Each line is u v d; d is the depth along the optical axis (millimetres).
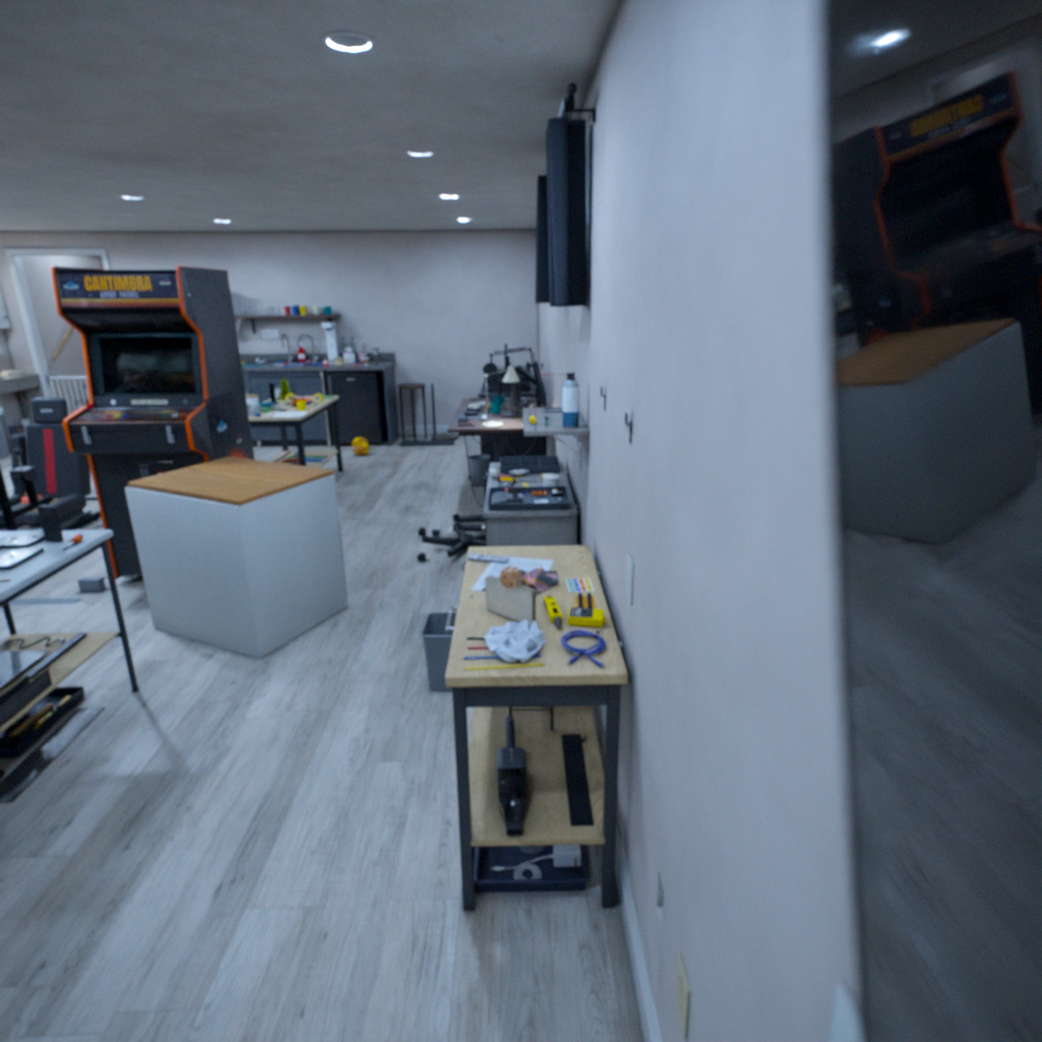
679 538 1185
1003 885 180
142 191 4808
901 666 212
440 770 2447
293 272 7748
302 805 2294
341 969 1742
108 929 1870
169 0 1750
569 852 2015
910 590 198
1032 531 144
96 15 1846
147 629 3534
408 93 2526
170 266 7721
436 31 1947
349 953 1782
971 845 191
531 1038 1577
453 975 1720
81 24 1907
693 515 1088
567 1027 1599
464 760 1741
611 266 1967
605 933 1824
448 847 2109
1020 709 159
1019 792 165
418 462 7001
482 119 2904
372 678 3042
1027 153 129
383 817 2234
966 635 174
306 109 2732
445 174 4189
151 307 3623
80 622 3626
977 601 167
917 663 202
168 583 3377
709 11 975
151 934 1851
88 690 2996
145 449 3698
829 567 618
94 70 2281
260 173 4116
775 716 755
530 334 7980
